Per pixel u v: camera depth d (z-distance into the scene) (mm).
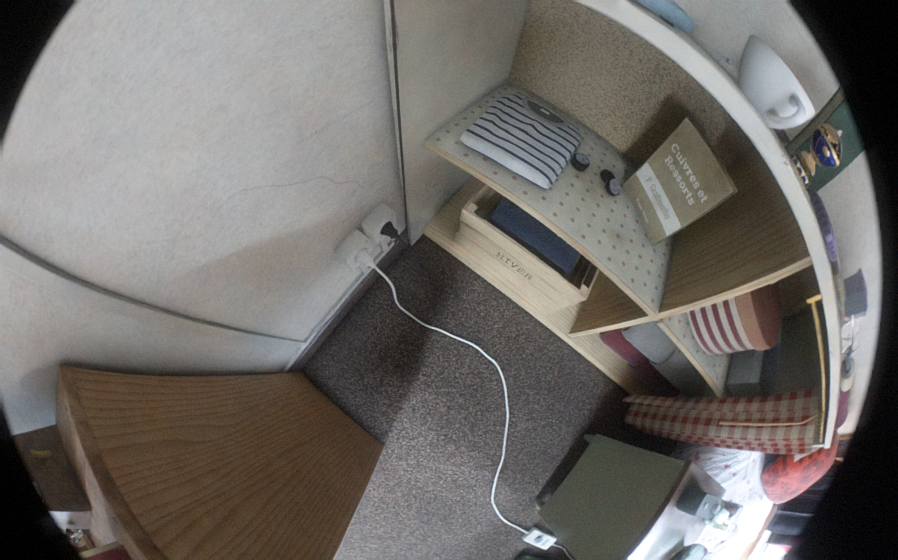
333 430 551
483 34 344
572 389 742
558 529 422
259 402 412
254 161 237
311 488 299
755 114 54
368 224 546
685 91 266
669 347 517
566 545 351
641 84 338
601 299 685
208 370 348
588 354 740
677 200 335
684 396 607
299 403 546
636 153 484
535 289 734
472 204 656
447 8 240
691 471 243
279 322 499
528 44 442
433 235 845
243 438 286
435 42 287
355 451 527
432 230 850
